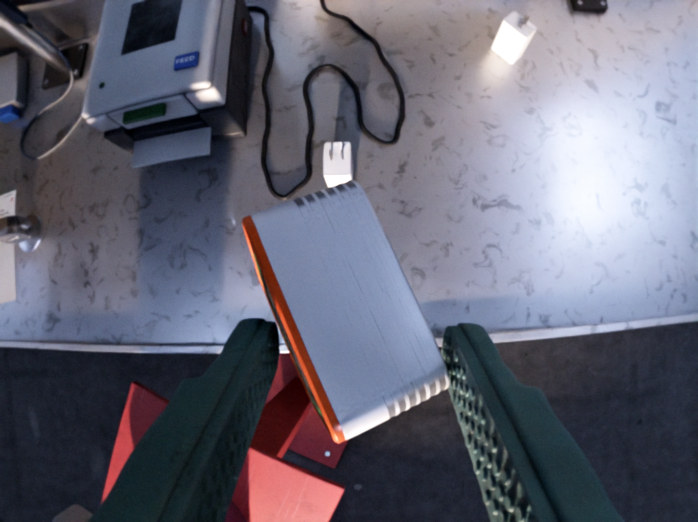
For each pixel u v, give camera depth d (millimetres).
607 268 452
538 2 485
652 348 1264
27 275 523
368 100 493
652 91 460
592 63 471
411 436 1326
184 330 492
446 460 1309
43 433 1451
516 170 471
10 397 1480
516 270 463
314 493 461
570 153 466
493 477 62
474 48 487
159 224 506
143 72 374
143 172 514
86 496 1413
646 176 454
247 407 79
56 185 529
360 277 97
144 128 448
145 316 498
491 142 476
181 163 509
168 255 501
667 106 457
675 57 461
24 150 543
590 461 1256
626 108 463
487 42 486
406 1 501
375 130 490
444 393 1328
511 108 477
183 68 368
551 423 63
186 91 374
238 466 70
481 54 486
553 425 62
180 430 61
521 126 474
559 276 458
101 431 1425
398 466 1322
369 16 503
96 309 506
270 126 502
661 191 451
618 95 465
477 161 476
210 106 411
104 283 508
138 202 511
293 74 505
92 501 1409
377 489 1322
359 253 98
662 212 449
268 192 495
